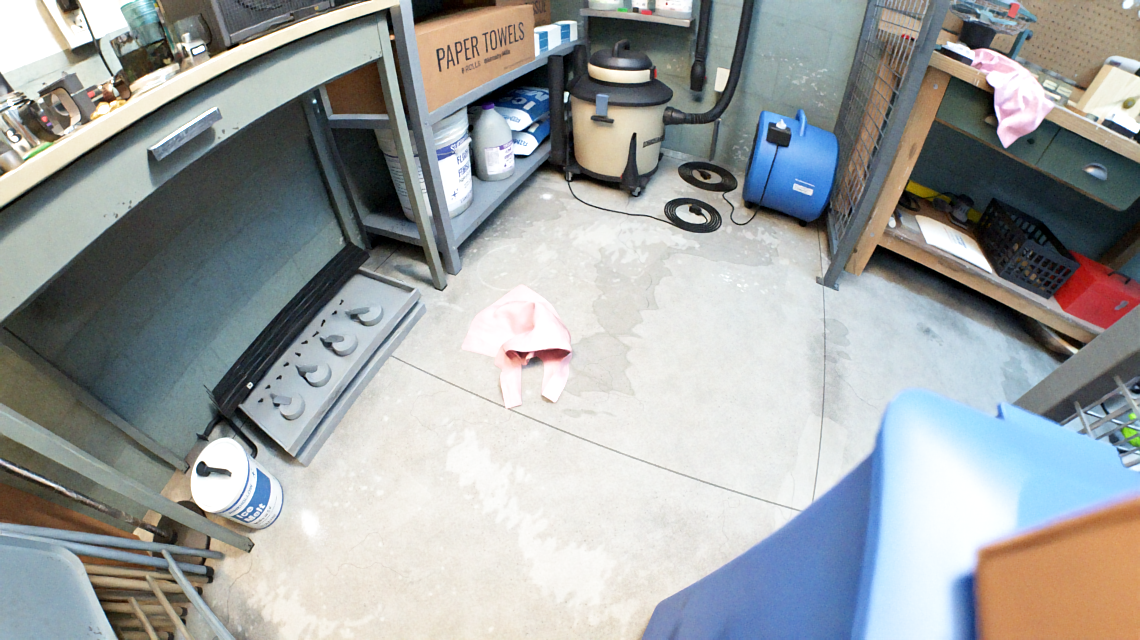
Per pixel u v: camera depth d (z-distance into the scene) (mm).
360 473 904
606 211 1572
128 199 364
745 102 1585
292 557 743
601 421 996
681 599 455
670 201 1611
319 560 747
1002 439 107
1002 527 80
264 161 903
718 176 1776
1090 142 520
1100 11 493
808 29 1190
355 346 1057
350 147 1229
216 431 954
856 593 115
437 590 728
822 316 1194
